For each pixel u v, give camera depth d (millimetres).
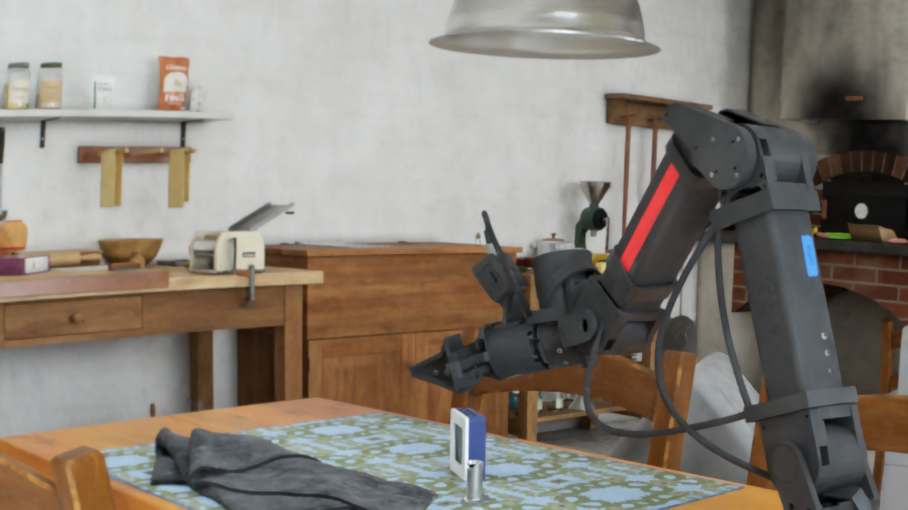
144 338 4414
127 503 1309
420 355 4842
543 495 1409
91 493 935
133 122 4217
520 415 5440
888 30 6106
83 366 4225
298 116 4793
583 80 5998
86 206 4127
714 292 6842
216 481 1306
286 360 4102
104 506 948
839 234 6528
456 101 5416
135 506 1297
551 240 5845
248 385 4719
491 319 5105
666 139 6535
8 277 3326
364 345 4623
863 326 7202
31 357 4047
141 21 4153
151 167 4315
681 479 1528
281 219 4818
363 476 1362
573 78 5944
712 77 6746
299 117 4797
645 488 1470
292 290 4077
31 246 3977
